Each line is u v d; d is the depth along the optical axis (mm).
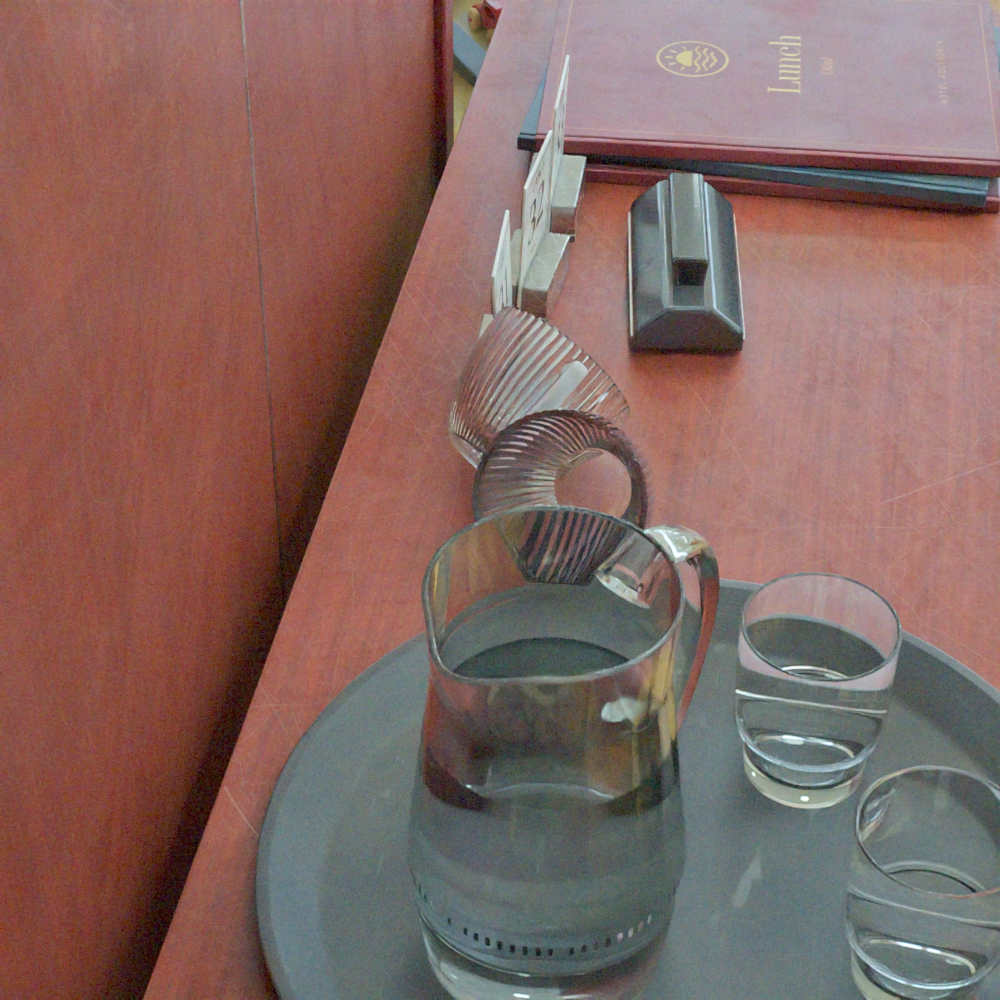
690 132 1564
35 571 917
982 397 1388
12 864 930
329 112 1346
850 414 1375
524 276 1429
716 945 1061
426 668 1184
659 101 1596
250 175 1181
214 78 1093
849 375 1405
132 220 991
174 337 1076
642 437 1357
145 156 999
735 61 1641
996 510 1307
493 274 1308
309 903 1074
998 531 1293
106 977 1086
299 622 1233
